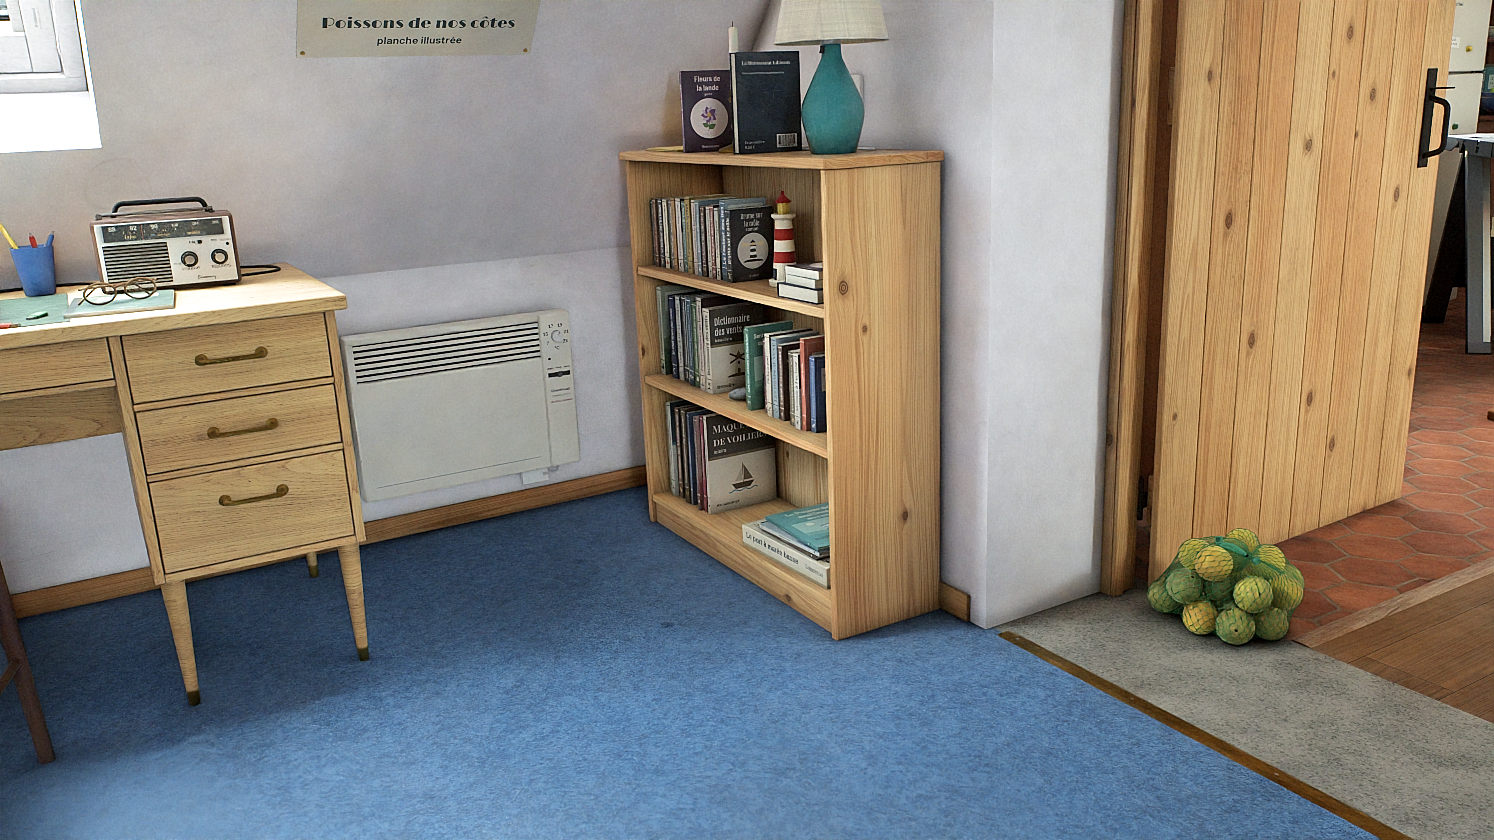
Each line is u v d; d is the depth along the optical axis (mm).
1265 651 2242
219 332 2070
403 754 2003
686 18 2616
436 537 3029
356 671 2311
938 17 2195
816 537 2485
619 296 3229
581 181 2916
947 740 1977
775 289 2450
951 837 1718
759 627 2433
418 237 2840
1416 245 2804
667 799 1841
